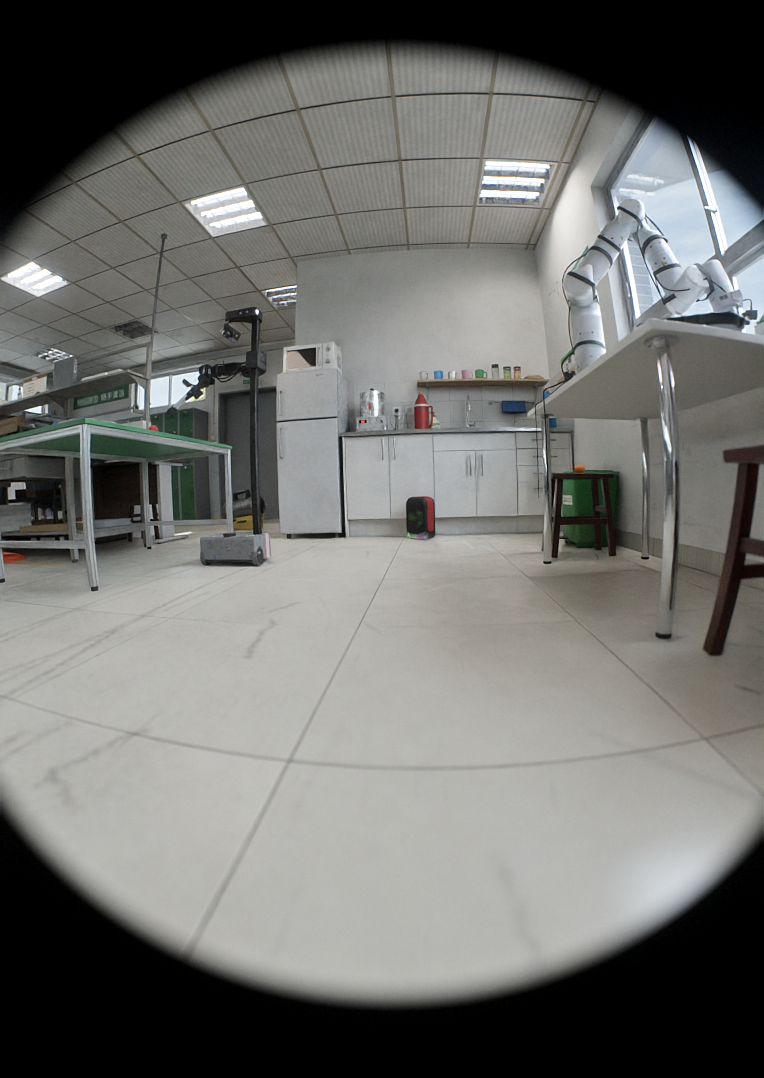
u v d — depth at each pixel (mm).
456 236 3333
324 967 207
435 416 3637
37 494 3352
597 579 1497
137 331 4807
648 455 1792
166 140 1803
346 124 1922
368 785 449
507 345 3597
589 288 1272
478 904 265
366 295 3668
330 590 1522
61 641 874
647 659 739
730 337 707
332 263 3665
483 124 1914
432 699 675
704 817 309
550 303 3270
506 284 3540
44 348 4578
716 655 697
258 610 1255
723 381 1034
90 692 632
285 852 332
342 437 3246
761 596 1033
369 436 3227
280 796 422
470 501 3201
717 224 1171
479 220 3050
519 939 224
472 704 648
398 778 462
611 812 354
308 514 3295
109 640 918
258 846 337
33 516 5460
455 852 332
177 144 1861
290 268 3821
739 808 304
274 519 6291
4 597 1270
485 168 2415
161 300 4065
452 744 534
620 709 570
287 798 419
